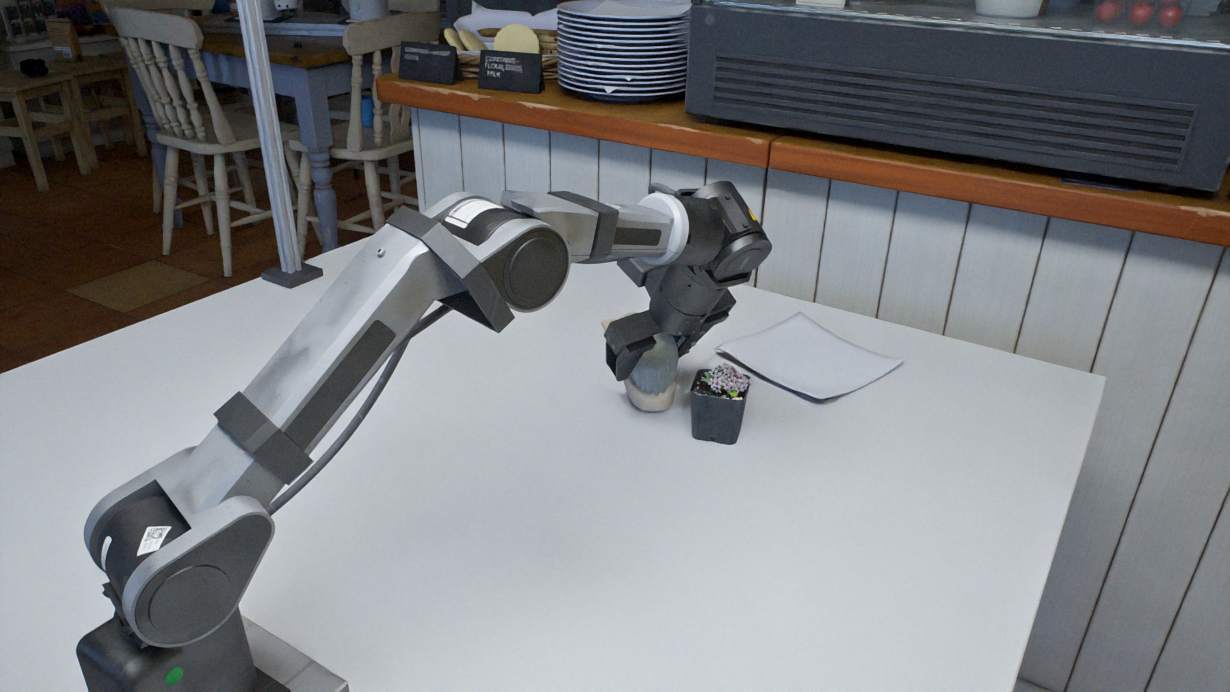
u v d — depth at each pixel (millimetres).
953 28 1107
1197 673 1298
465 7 4892
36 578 705
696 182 1400
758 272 1407
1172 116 1023
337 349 533
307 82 2765
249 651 582
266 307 1163
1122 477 1241
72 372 999
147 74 2938
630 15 1473
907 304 1302
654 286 887
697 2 1262
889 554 755
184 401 949
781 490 833
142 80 3009
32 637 651
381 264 551
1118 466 1238
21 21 4140
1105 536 1287
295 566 725
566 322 1144
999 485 848
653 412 952
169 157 3117
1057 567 1344
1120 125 1053
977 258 1224
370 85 2993
